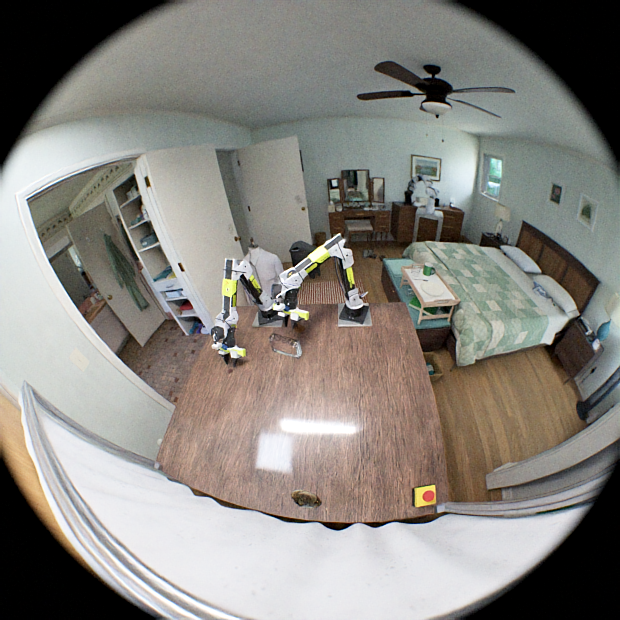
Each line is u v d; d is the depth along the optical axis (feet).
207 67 1.511
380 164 9.134
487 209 8.304
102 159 1.574
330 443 2.075
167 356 6.812
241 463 1.933
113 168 3.572
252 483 1.739
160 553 0.219
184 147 3.545
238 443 2.139
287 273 2.773
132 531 0.247
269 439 2.175
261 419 2.391
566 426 1.985
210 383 2.874
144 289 7.295
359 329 3.400
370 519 1.306
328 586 0.283
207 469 1.842
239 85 2.747
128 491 0.638
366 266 9.955
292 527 1.176
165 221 3.729
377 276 9.164
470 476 2.694
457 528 0.665
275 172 7.869
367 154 8.828
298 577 0.356
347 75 2.830
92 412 1.717
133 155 2.307
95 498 0.257
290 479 1.775
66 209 3.818
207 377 2.966
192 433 2.224
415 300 5.190
